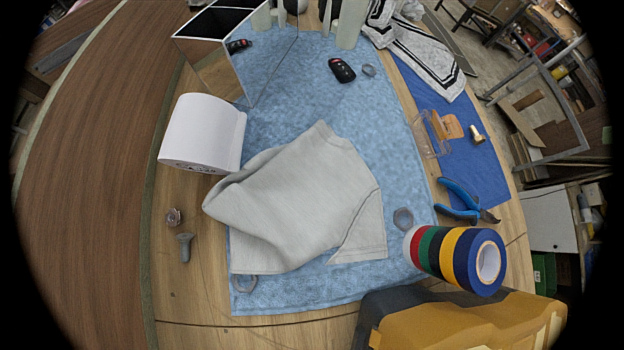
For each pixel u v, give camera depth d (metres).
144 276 0.144
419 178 0.221
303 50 0.297
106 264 0.102
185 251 0.161
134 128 0.165
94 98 0.108
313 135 0.215
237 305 0.152
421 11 0.369
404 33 0.327
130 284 0.121
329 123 0.241
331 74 0.277
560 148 0.869
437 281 0.175
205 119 0.146
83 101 0.096
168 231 0.176
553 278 0.612
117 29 0.122
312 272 0.172
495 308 0.105
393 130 0.246
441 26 1.787
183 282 0.157
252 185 0.187
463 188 0.204
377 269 0.177
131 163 0.158
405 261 0.181
